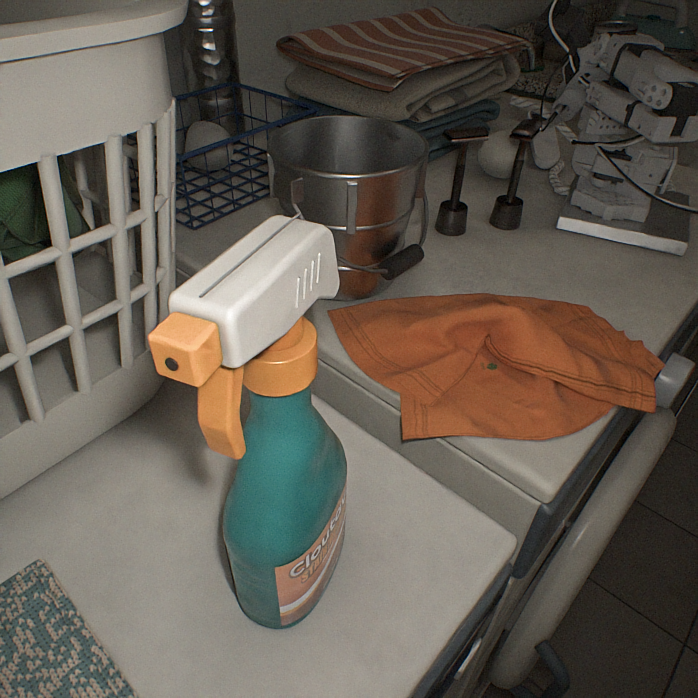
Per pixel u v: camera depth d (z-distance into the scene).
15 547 0.340
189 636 0.303
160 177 0.335
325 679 0.288
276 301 0.182
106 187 0.443
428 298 0.549
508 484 0.412
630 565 1.386
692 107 0.540
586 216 0.662
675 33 1.741
